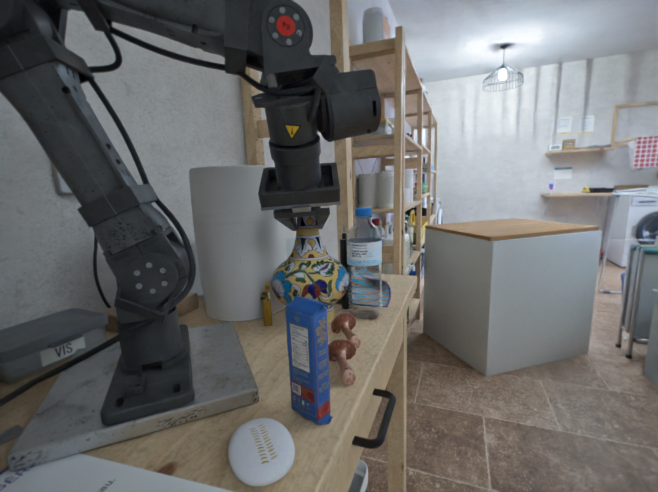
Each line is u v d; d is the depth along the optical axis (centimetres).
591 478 121.2
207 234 53.0
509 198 477.7
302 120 35.8
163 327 36.1
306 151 37.8
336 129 37.3
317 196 41.0
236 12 32.2
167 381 33.8
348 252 53.3
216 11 32.0
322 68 34.1
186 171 76.8
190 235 78.6
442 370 194.4
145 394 31.7
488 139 473.5
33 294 49.8
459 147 488.8
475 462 130.1
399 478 83.0
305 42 33.6
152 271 33.5
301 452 27.6
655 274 193.1
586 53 398.6
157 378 34.4
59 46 30.9
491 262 174.1
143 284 33.5
